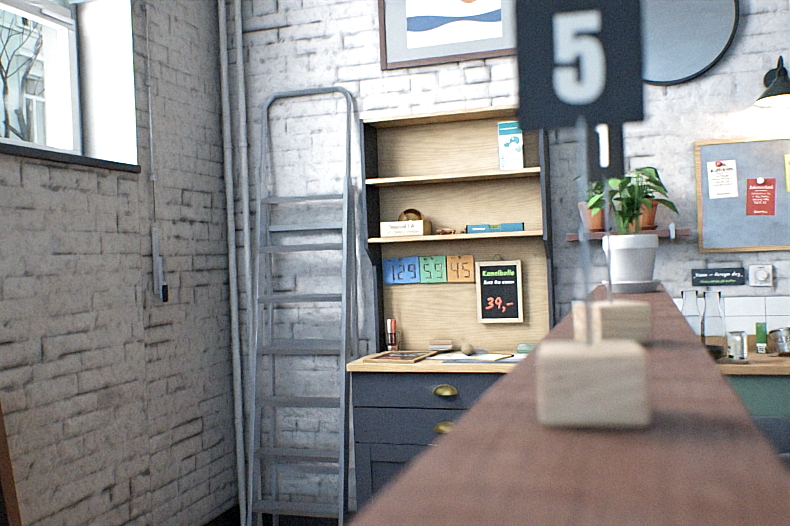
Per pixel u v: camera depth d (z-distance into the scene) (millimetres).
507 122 3310
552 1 389
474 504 261
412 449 3128
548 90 390
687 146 3194
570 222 3344
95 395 2892
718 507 248
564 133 3338
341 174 3667
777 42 3084
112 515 2966
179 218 3476
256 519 3504
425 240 3433
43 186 2687
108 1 3209
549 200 3304
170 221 3411
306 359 3739
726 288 3155
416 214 3391
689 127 3188
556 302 3375
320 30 3681
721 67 3145
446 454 327
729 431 348
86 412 2853
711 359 568
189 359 3510
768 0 3091
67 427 2749
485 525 240
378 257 3542
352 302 3582
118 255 3052
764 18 3093
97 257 2930
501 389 477
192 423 3511
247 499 3851
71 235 2803
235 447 3880
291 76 3730
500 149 3325
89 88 3247
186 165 3532
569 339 729
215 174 3781
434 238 3318
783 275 3093
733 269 3137
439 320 3510
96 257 2925
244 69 3807
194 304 3565
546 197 3198
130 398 3095
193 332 3544
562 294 3361
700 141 3155
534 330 3380
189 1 3609
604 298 1306
